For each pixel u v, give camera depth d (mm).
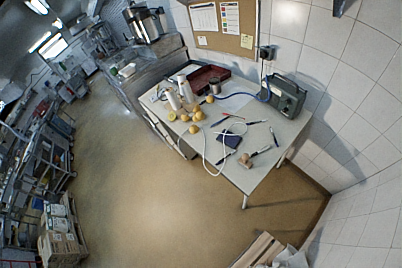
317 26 348
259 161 601
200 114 694
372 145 529
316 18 321
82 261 1057
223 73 929
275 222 1160
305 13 332
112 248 1146
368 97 404
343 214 729
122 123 1973
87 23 1959
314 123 785
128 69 826
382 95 340
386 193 427
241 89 824
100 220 1294
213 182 1377
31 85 2056
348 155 717
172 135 1039
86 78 4481
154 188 1410
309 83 613
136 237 1196
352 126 576
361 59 318
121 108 2194
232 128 690
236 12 504
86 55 3705
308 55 493
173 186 1399
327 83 532
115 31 1571
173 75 1001
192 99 779
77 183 1579
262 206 1234
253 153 606
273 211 1203
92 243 1168
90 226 1264
